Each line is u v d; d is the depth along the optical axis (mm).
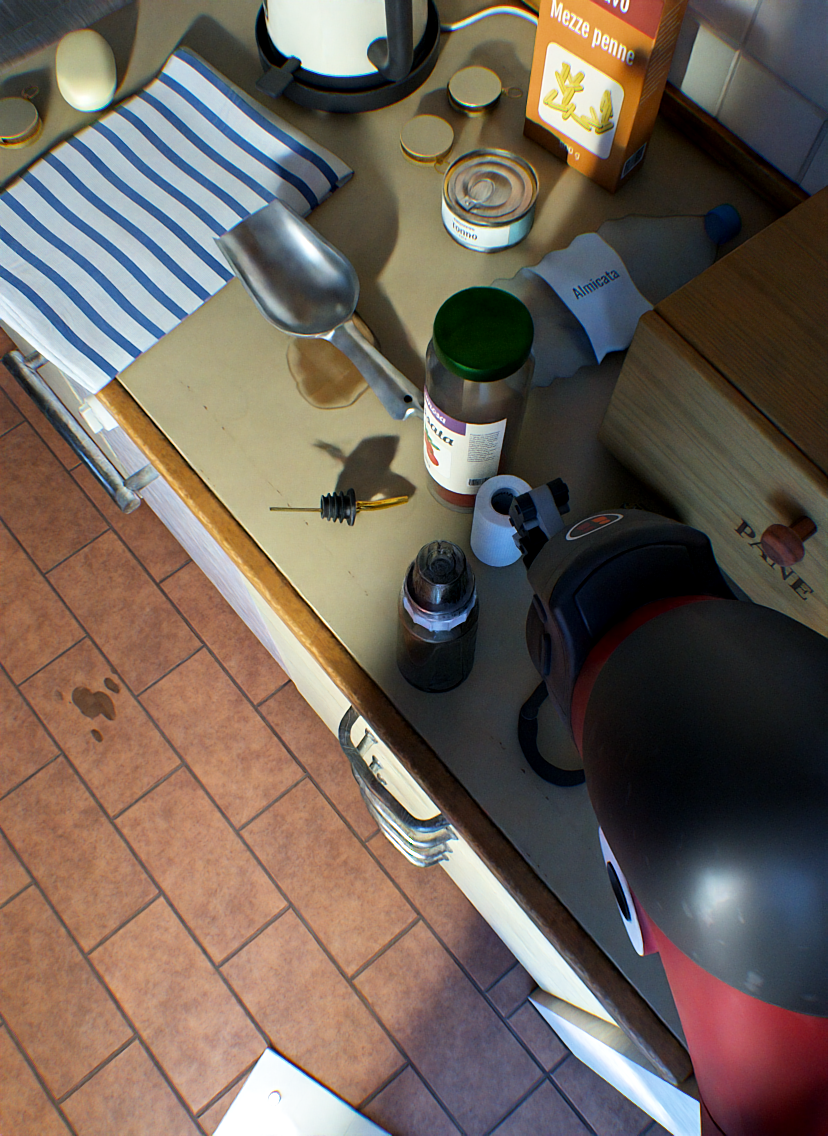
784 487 585
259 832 1539
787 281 610
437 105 895
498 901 1019
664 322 599
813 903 214
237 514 747
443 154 861
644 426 678
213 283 819
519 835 661
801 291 607
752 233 842
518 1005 1450
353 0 801
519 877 651
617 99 773
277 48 875
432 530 742
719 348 592
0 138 865
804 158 801
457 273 828
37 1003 1450
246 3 942
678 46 832
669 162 871
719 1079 266
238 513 747
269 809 1551
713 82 826
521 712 679
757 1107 257
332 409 780
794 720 227
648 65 729
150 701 1615
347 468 761
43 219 841
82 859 1524
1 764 1577
